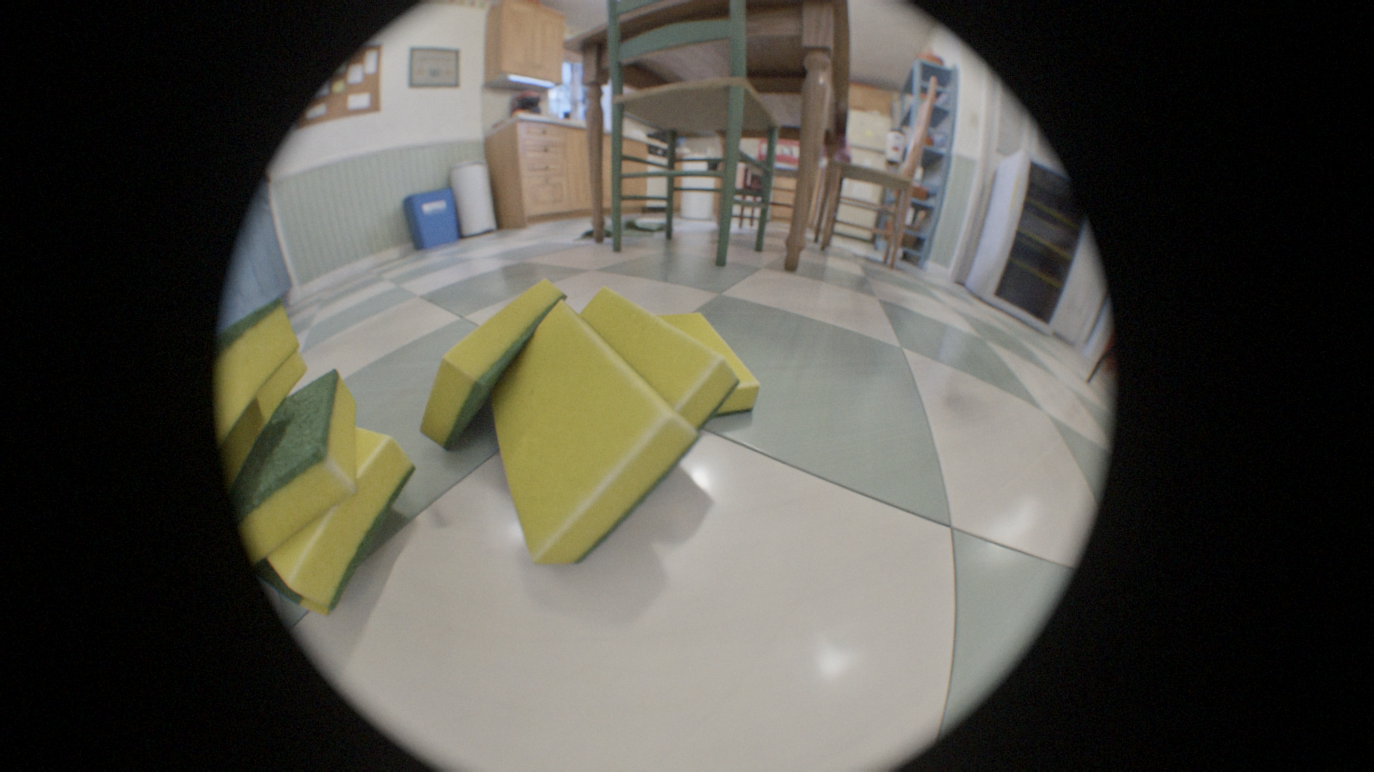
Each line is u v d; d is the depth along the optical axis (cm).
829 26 25.9
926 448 17.5
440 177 151.3
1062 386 27.0
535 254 79.1
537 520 10.5
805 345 31.1
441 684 5.7
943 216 113.2
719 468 16.9
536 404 14.1
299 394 8.1
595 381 12.2
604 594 10.6
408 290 55.2
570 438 11.5
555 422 12.5
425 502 13.1
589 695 6.9
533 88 164.0
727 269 61.7
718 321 35.6
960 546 10.5
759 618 9.7
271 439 5.4
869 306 47.7
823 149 125.0
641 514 14.2
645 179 280.6
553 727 5.5
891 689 5.7
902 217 88.5
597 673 7.7
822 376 25.7
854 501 14.4
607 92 236.6
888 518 13.1
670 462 10.9
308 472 5.5
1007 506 11.5
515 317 17.1
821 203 136.4
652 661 8.3
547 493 10.8
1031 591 5.9
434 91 106.5
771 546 12.6
